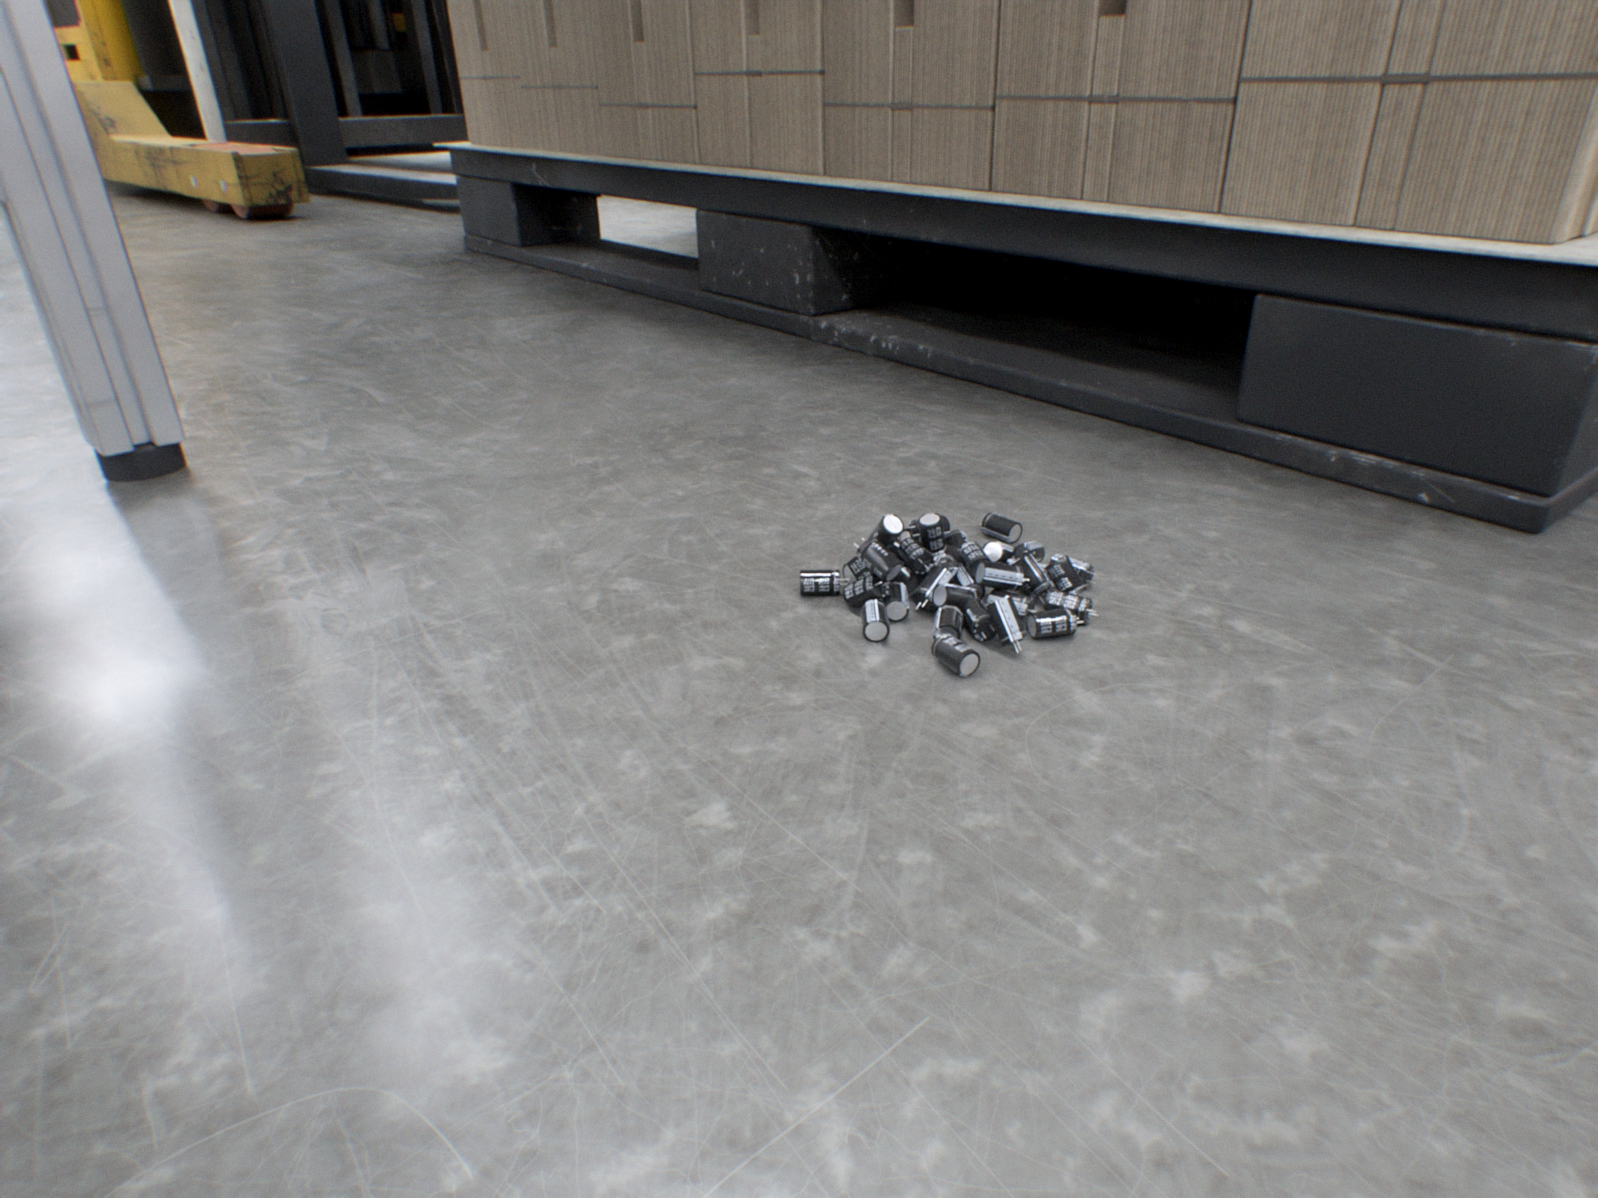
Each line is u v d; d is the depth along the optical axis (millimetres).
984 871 344
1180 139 693
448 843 359
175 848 358
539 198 1469
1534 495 583
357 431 782
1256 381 688
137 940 320
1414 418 618
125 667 469
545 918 327
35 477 697
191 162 2025
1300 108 627
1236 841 356
